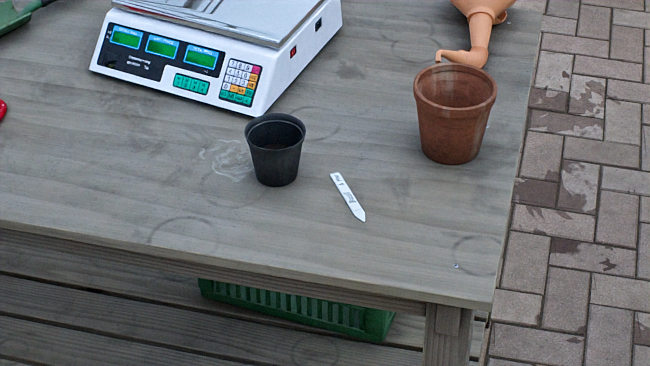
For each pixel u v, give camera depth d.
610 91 3.337
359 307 2.159
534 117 3.233
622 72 3.418
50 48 2.025
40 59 1.996
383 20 2.096
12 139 1.810
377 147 1.792
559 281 2.704
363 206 1.679
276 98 1.877
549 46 3.531
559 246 2.802
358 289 1.567
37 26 2.086
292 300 2.288
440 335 1.625
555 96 3.314
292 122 1.719
